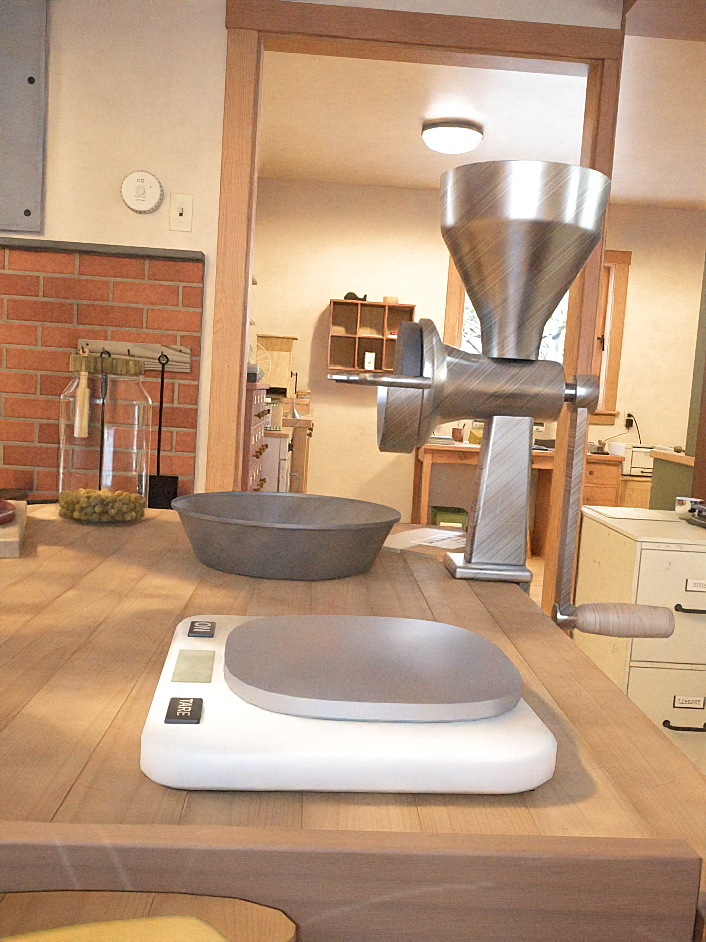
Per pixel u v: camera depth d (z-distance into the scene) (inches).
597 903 8.65
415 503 249.45
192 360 111.53
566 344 117.59
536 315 29.92
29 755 14.57
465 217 28.98
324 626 19.06
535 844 8.70
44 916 10.33
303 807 13.40
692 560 97.03
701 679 98.44
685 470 129.07
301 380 248.22
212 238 111.20
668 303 249.90
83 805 13.02
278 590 27.28
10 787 13.43
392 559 33.47
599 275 112.92
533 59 110.64
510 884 8.56
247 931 10.30
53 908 10.49
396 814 13.38
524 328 30.00
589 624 31.69
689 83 151.64
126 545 32.79
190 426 112.30
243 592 26.72
